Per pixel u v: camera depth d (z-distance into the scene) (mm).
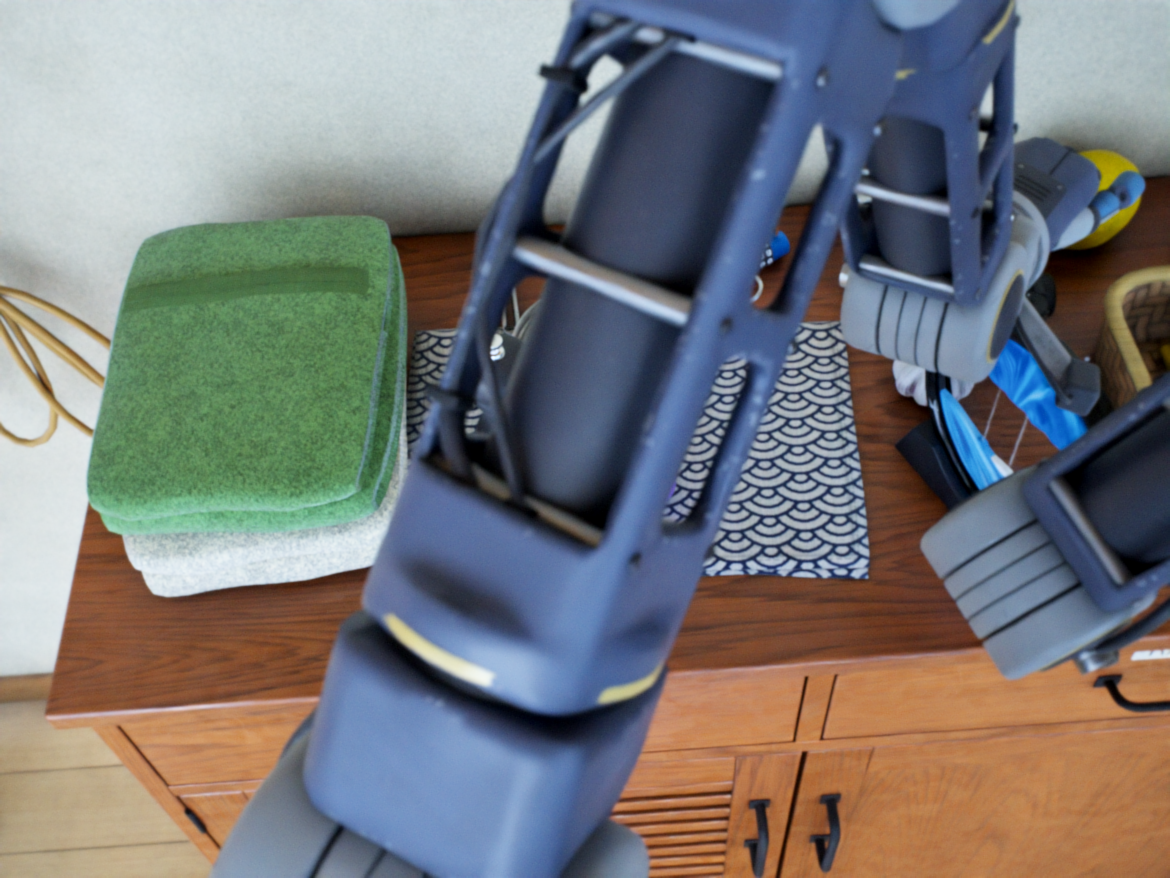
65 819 1707
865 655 870
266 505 842
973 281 570
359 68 989
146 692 885
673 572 382
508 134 1048
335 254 958
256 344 909
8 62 969
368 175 1075
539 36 973
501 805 361
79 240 1118
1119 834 1252
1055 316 1031
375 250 958
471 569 364
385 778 376
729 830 1168
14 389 1275
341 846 391
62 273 1149
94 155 1044
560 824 365
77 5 932
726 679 882
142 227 1110
